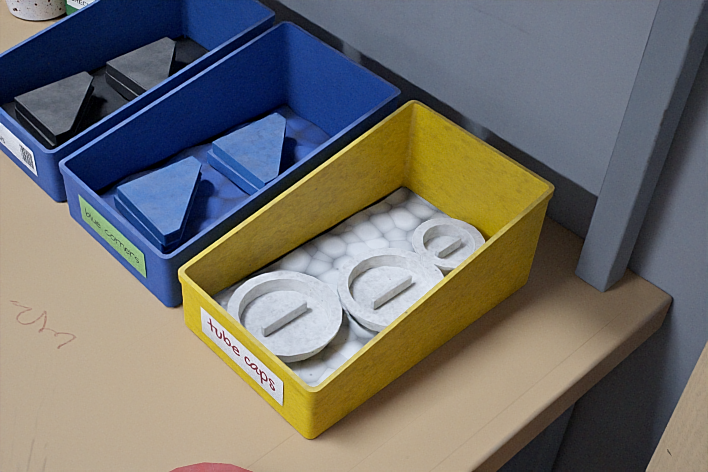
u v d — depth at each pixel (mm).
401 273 753
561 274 786
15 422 646
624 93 725
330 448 646
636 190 700
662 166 706
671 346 803
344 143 773
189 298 690
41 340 700
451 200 801
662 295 776
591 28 722
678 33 618
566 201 819
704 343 775
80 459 628
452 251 776
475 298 716
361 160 772
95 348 697
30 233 782
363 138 757
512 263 730
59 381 673
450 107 874
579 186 800
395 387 688
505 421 672
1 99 886
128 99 906
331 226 793
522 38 776
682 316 780
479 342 725
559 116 783
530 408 682
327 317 714
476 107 849
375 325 698
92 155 784
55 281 744
